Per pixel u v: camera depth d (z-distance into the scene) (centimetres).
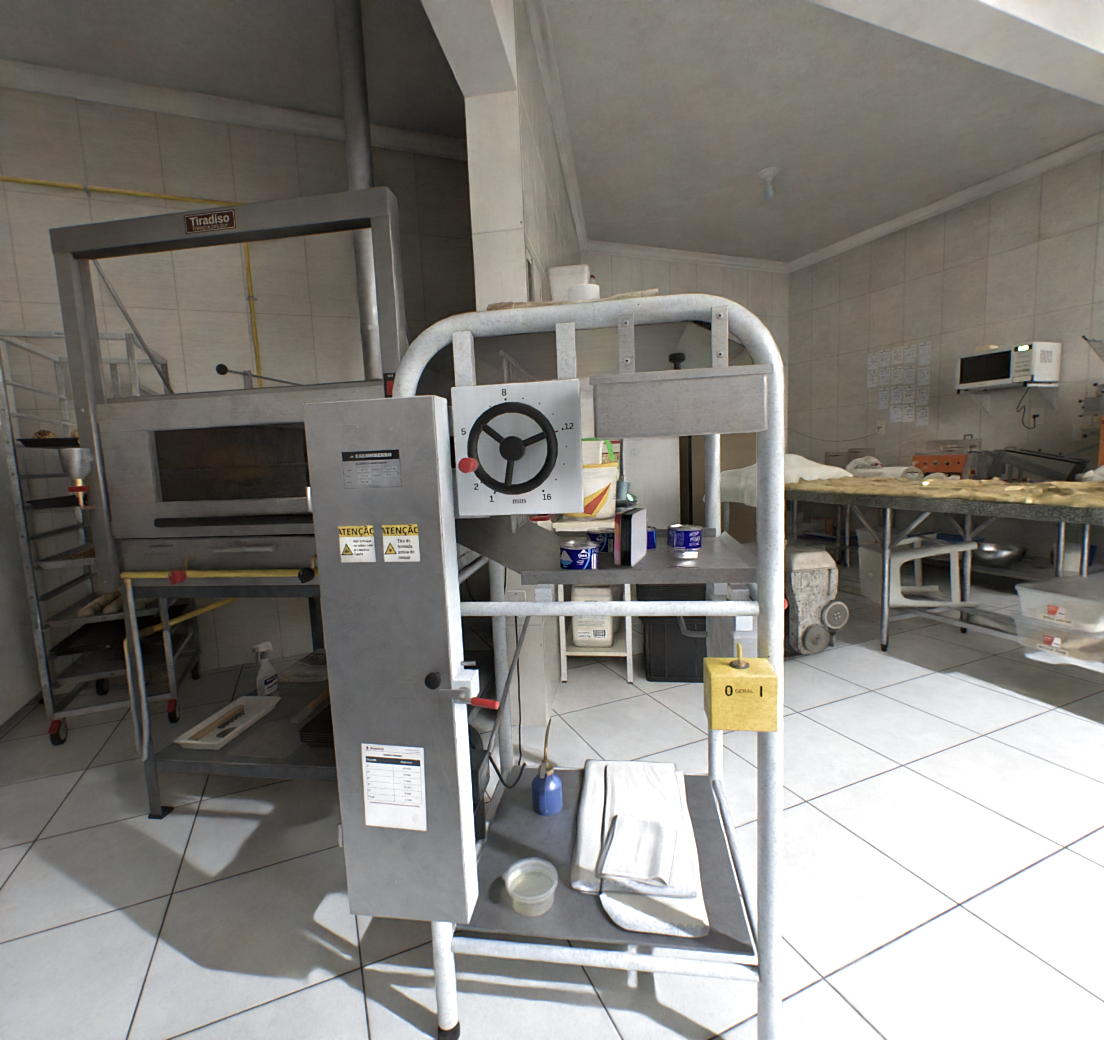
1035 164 397.5
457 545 190.7
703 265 565.1
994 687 249.7
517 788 153.5
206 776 206.8
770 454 86.3
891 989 115.3
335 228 148.1
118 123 279.5
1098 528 386.8
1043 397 409.0
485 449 91.5
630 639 268.0
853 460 495.3
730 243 532.8
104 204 280.3
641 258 537.4
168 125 287.4
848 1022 109.2
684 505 507.7
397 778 94.7
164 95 281.8
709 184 410.5
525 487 86.5
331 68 271.8
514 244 211.6
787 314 612.5
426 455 87.1
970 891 139.1
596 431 80.6
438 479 87.7
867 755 200.8
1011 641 303.6
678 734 221.5
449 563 91.3
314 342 322.6
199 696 279.7
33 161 268.5
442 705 91.9
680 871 119.1
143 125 283.4
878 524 527.2
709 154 368.2
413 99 298.0
